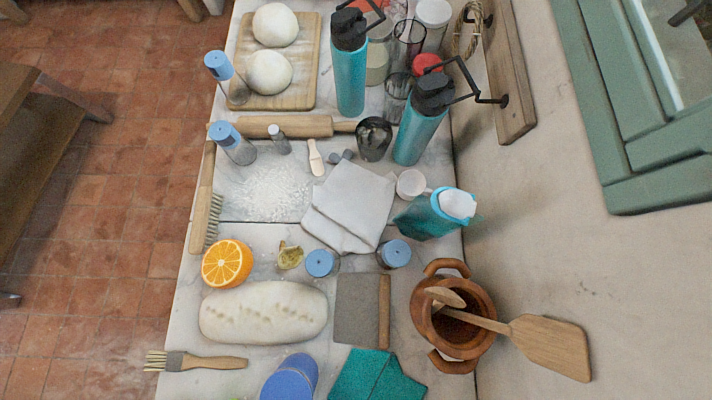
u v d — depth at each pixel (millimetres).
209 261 494
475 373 501
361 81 533
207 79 1685
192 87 1668
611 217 243
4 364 1220
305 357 478
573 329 263
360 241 550
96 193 1467
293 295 489
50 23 1848
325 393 483
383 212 571
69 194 1469
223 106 667
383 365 482
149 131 1579
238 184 605
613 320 234
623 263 226
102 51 1765
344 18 409
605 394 239
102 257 1363
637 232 215
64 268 1348
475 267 512
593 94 257
